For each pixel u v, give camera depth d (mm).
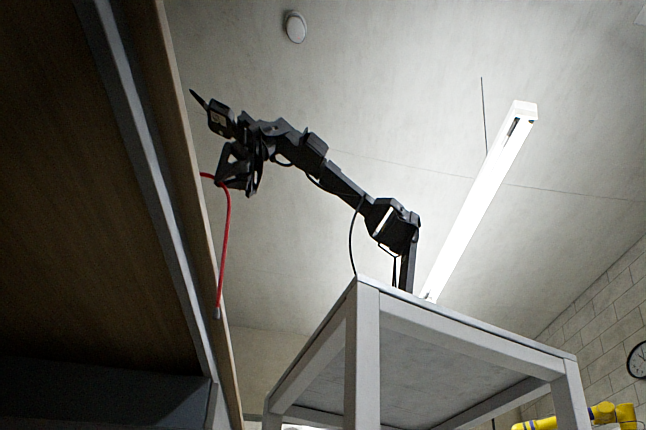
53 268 802
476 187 2396
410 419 1084
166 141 586
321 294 4276
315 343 743
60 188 658
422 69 2613
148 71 522
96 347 1028
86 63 522
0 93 558
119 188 650
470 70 2625
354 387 553
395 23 2445
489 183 2378
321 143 974
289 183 3212
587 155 3085
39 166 631
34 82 544
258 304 4434
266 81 2671
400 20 2436
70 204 680
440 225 3532
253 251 3791
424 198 3313
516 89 2717
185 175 625
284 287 4193
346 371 588
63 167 629
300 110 2793
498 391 939
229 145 892
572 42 2550
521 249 3782
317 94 2717
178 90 548
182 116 564
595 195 3356
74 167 628
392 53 2549
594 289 4157
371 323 602
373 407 552
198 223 695
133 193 655
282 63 2595
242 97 2747
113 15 453
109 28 444
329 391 939
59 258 779
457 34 2489
